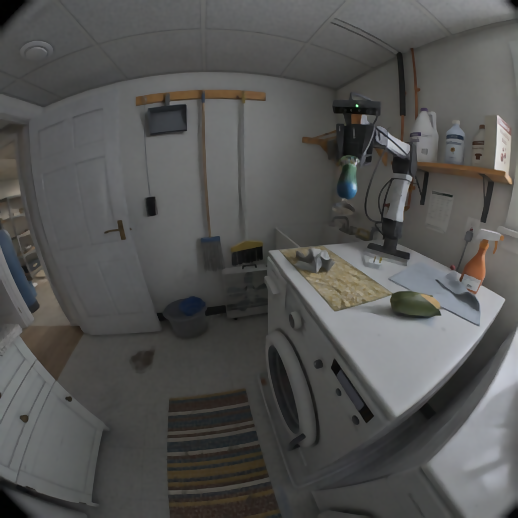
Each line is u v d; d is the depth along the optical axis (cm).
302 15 46.6
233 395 105.1
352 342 32.9
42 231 90.7
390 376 24.7
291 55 82.5
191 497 44.9
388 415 19.4
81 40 30.4
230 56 82.5
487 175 38.7
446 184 66.9
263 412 95.1
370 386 24.1
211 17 46.2
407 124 78.4
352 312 41.3
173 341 145.9
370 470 32.1
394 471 17.1
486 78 27.6
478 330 28.7
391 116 86.8
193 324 147.0
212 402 99.2
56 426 33.1
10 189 164.8
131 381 103.2
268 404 99.9
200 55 77.0
